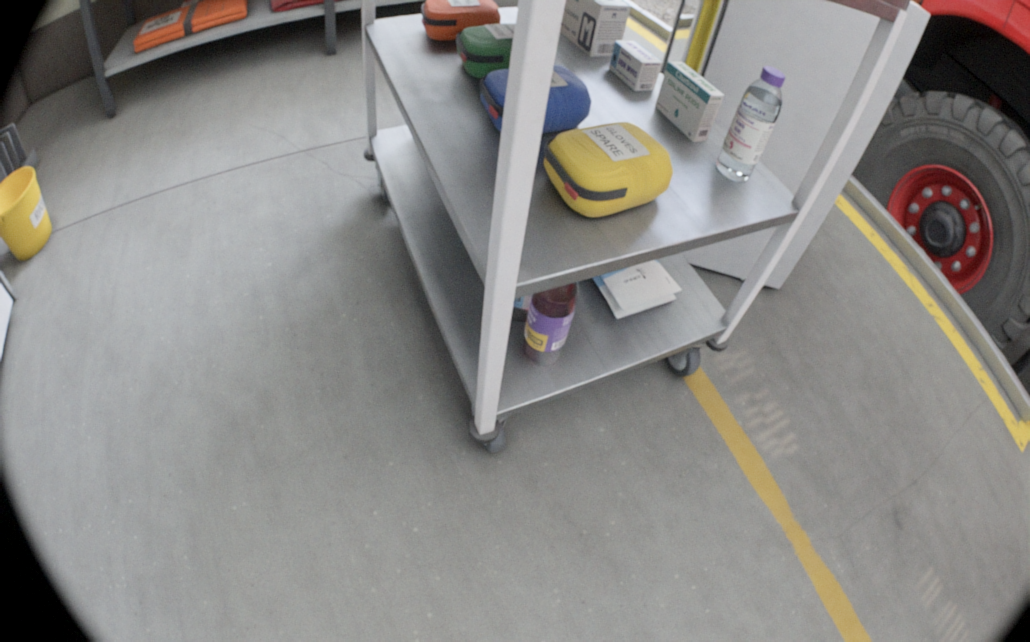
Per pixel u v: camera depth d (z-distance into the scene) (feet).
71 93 5.220
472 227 1.940
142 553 2.092
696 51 3.006
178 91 5.282
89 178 4.033
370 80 3.481
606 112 2.655
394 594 2.389
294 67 5.812
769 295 4.302
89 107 4.958
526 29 1.066
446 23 2.852
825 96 2.930
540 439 3.169
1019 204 4.036
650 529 2.860
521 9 1.060
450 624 2.332
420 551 2.586
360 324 3.507
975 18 3.679
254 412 2.922
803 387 3.703
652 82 2.882
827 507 3.040
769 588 2.637
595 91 2.800
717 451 3.264
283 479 2.688
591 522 2.853
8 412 2.241
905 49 2.473
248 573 2.253
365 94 3.560
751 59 2.905
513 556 2.655
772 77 1.996
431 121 2.373
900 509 3.042
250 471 2.665
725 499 3.037
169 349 3.052
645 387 3.527
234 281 3.547
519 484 2.954
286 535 2.469
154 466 2.486
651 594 2.585
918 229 5.904
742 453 3.273
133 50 4.694
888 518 2.990
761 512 2.992
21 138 4.385
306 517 2.571
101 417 2.559
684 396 3.520
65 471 2.201
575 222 2.041
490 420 2.539
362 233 4.065
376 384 3.231
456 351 2.731
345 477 2.788
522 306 2.773
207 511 2.419
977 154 4.444
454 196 2.039
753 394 3.604
